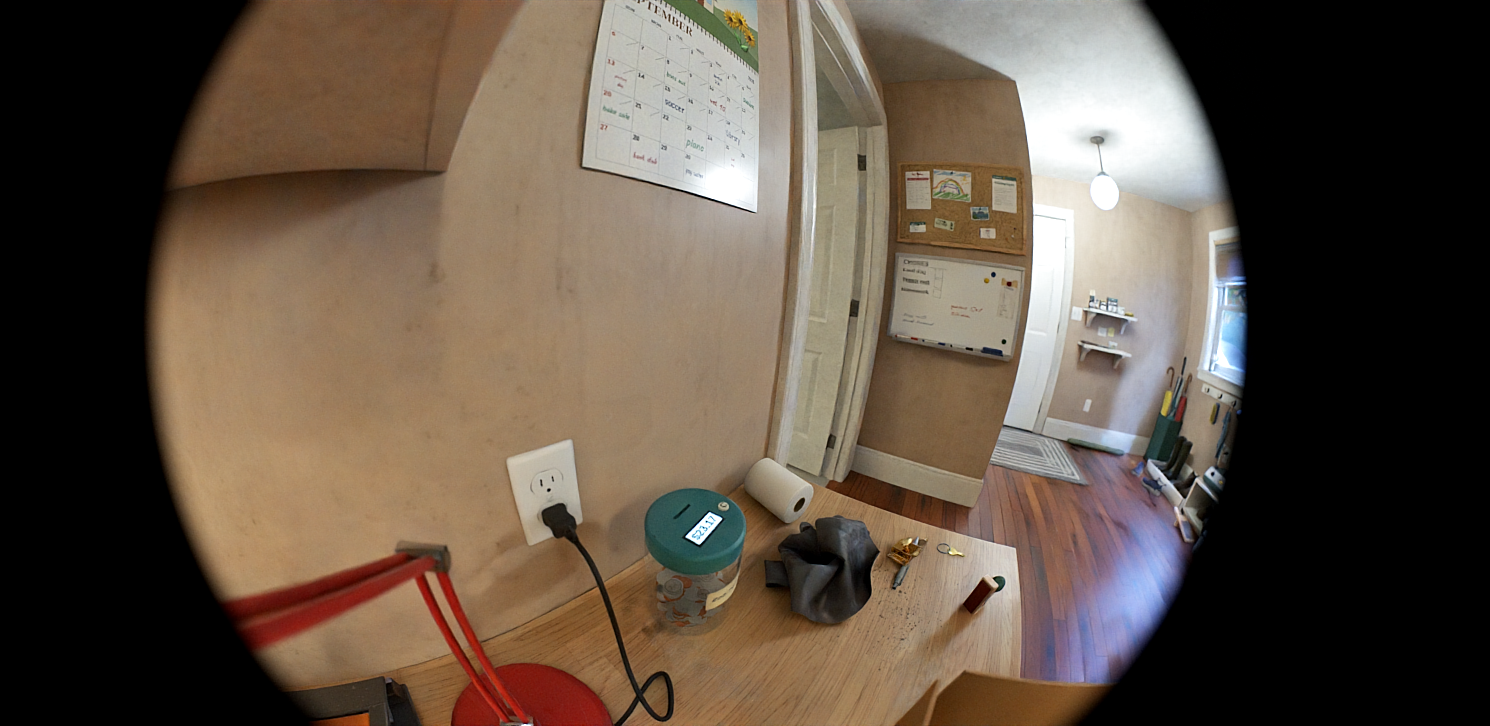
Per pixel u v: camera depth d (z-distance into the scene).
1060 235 1.560
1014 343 1.085
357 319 0.138
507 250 0.219
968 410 1.278
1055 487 1.081
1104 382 1.272
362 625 0.100
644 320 0.339
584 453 0.302
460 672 0.148
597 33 0.223
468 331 0.204
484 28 0.051
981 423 1.223
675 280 0.365
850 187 1.435
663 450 0.395
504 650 0.199
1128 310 1.058
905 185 1.409
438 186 0.168
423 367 0.180
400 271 0.159
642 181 0.306
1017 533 0.894
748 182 0.440
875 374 1.650
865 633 0.244
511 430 0.240
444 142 0.121
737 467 0.563
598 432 0.313
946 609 0.238
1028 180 0.933
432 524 0.182
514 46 0.175
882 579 0.325
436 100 0.080
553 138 0.227
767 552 0.408
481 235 0.201
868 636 0.238
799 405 1.768
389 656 0.109
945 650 0.178
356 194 0.123
